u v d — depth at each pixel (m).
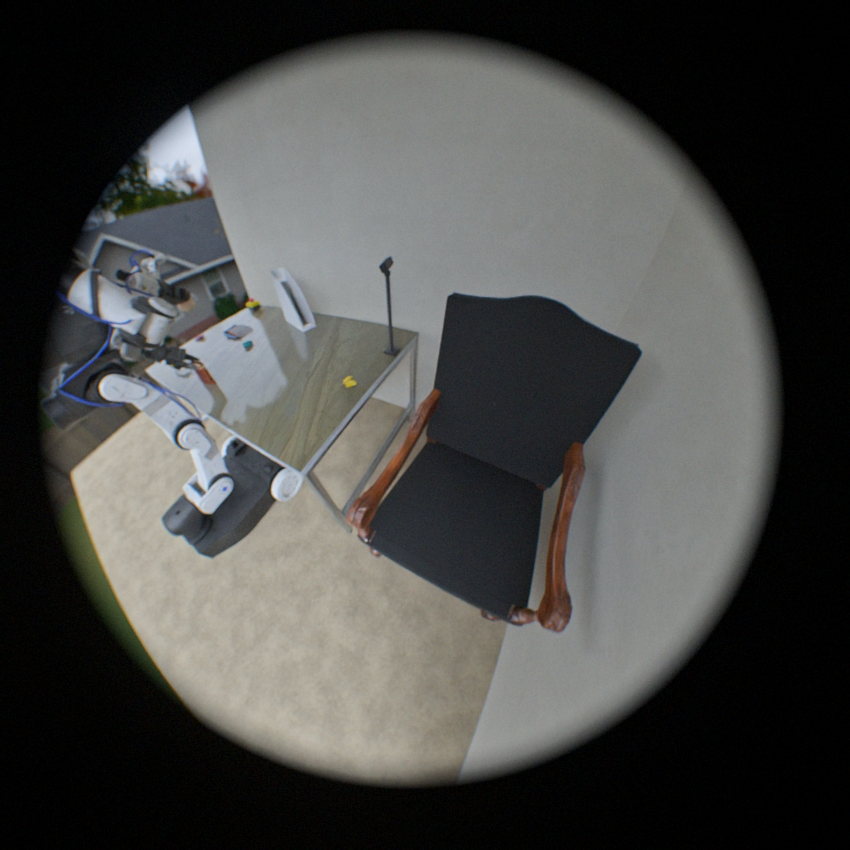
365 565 1.053
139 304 0.406
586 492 0.720
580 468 0.604
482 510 0.759
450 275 0.999
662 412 0.459
